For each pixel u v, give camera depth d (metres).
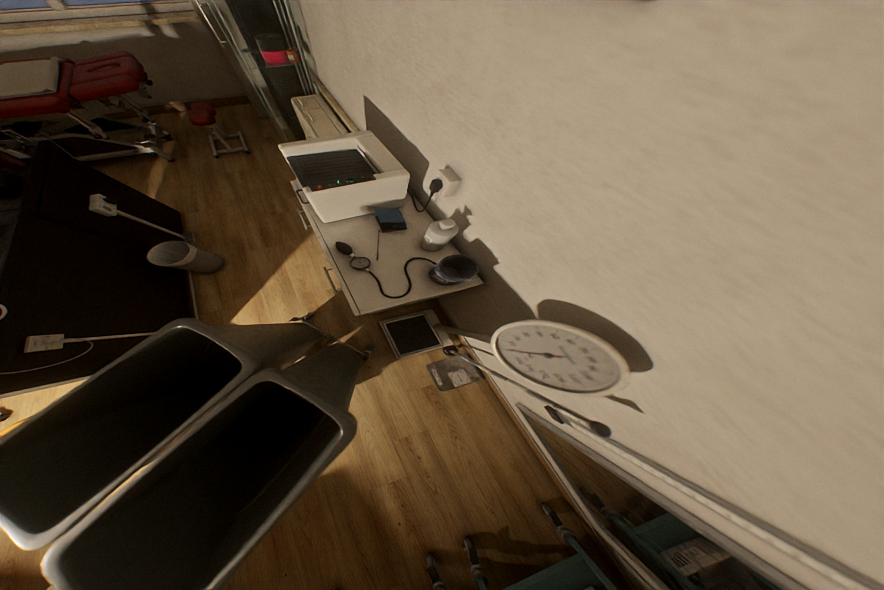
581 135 0.287
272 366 0.684
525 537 0.914
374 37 0.598
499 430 1.080
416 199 0.836
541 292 0.493
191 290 1.374
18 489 0.376
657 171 0.241
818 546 0.272
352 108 1.034
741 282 0.225
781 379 0.233
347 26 0.701
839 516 0.243
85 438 0.488
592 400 0.514
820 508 0.254
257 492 0.514
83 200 1.030
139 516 0.411
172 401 0.688
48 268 0.796
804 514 0.269
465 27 0.356
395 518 0.935
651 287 0.298
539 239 0.428
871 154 0.148
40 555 0.873
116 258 1.045
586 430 0.573
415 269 0.699
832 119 0.153
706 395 0.302
